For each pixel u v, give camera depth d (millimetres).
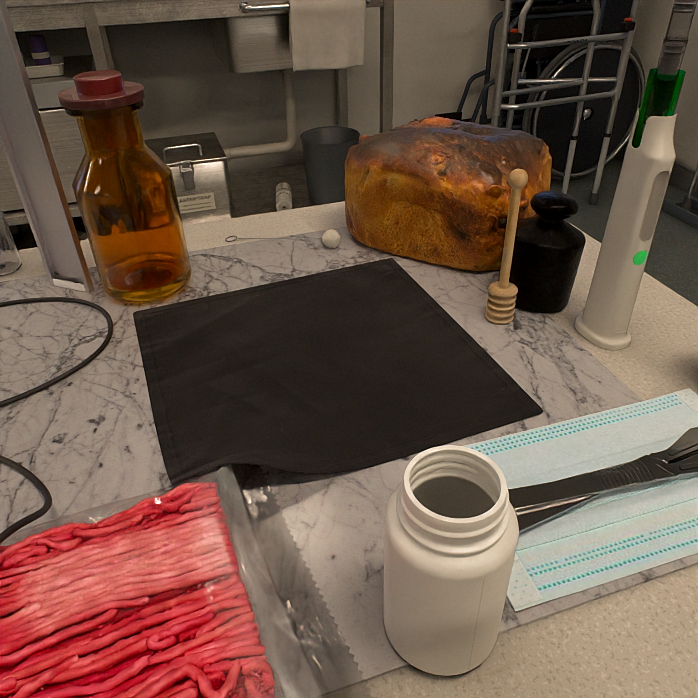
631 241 374
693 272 2119
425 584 205
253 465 332
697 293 2005
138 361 413
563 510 292
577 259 433
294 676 240
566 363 400
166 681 206
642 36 2778
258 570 279
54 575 241
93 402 379
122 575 240
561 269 430
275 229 585
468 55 2690
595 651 248
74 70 1918
